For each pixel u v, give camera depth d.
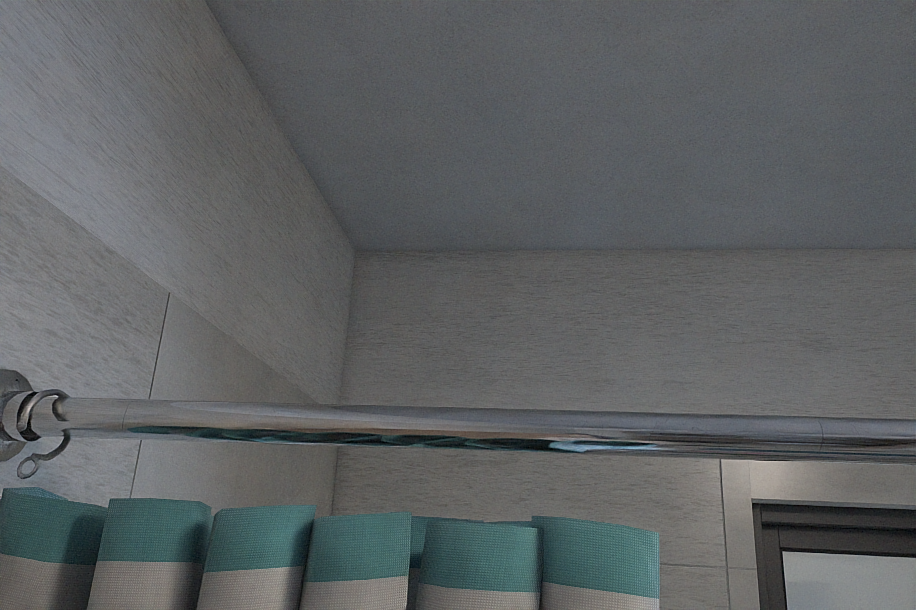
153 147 0.673
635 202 1.125
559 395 1.215
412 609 0.456
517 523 0.466
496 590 0.360
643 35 0.783
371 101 0.918
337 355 1.244
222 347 0.797
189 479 0.727
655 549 0.364
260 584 0.373
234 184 0.842
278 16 0.785
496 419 0.426
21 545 0.390
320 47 0.828
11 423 0.460
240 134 0.857
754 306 1.225
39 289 0.514
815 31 0.764
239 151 0.855
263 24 0.798
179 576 0.388
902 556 1.166
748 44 0.787
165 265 0.695
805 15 0.743
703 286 1.247
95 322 0.577
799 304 1.216
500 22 0.776
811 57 0.801
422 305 1.299
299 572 0.383
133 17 0.640
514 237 1.264
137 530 0.384
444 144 1.001
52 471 0.529
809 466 1.123
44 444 0.520
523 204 1.150
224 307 0.819
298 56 0.845
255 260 0.903
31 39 0.516
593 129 0.950
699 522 1.116
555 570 0.366
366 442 0.436
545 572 0.371
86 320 0.566
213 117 0.790
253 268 0.897
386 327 1.294
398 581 0.373
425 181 1.099
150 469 0.657
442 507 1.171
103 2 0.597
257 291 0.909
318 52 0.836
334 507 1.192
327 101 0.923
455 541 0.370
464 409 0.434
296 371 1.048
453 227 1.240
